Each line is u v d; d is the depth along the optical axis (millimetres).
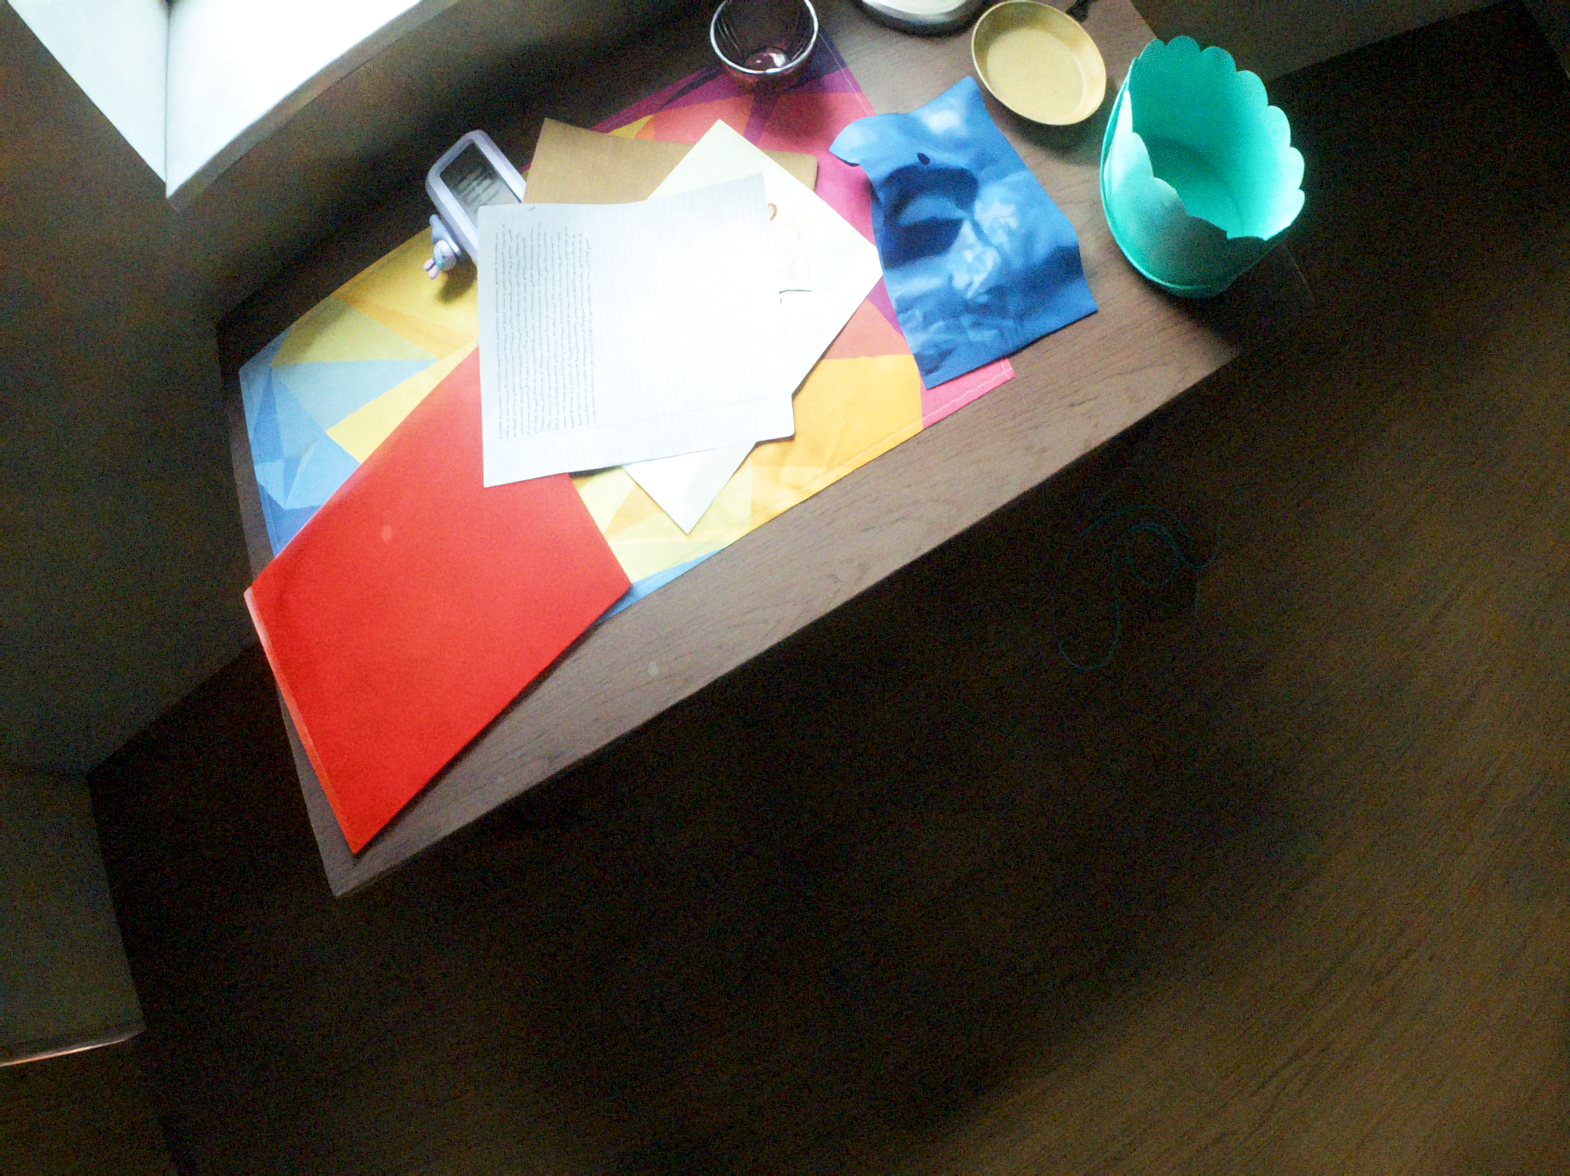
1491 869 1285
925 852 1382
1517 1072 1178
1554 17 1643
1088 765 1394
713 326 740
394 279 775
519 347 733
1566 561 1396
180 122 645
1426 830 1319
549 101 806
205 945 1387
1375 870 1315
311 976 1373
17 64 416
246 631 1445
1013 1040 1311
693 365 733
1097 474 1274
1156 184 635
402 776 677
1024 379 725
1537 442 1457
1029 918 1351
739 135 779
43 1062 1036
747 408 724
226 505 1112
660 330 741
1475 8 1727
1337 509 1455
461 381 738
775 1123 1304
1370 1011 1260
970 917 1357
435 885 1402
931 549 701
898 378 728
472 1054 1341
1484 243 1564
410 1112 1320
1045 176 764
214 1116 1314
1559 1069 1157
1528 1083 1166
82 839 1373
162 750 1468
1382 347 1517
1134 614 1439
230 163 650
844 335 738
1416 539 1433
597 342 741
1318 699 1388
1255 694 1398
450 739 681
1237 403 1504
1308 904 1316
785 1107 1309
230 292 811
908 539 703
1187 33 1348
